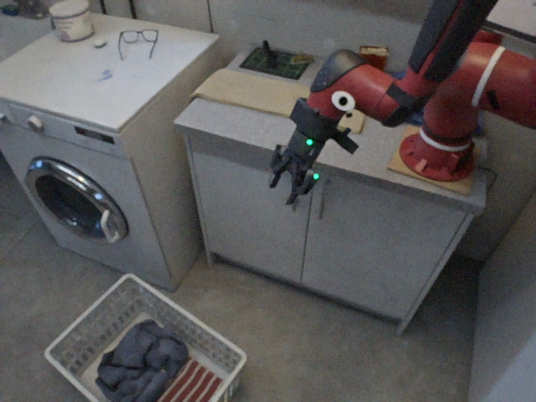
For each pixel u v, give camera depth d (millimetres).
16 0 1839
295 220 1416
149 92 1245
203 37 1512
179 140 1465
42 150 1374
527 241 1413
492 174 1617
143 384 1476
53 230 1865
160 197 1455
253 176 1335
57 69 1345
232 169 1352
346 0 1364
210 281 1880
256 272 1917
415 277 1382
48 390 1516
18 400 1485
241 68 1473
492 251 1909
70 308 1770
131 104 1198
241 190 1414
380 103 732
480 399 1360
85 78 1301
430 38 633
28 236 2043
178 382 1550
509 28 791
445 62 645
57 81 1290
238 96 1326
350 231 1343
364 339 1697
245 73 1449
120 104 1198
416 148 1093
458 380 1574
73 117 1161
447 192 1045
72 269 1913
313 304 1806
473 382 1485
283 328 1725
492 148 1537
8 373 1554
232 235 1650
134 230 1528
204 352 1609
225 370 1595
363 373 1598
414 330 1727
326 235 1408
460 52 637
